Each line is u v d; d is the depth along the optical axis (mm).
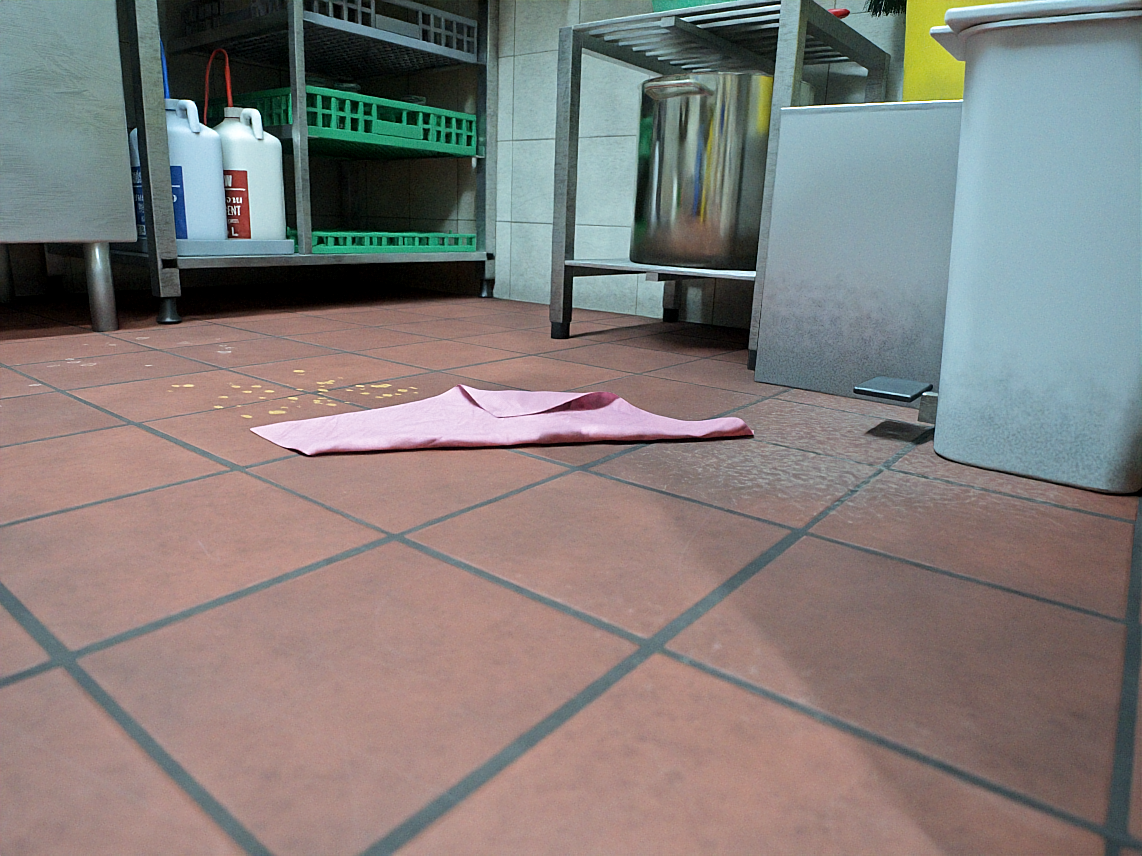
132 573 432
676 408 881
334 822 261
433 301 1890
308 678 342
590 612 412
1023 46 592
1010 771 298
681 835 262
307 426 743
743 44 1269
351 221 2294
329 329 1374
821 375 992
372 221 2286
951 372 694
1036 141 603
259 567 448
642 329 1532
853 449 743
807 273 977
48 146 1118
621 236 1750
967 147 643
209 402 825
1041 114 596
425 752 298
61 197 1146
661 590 440
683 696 341
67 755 285
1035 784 290
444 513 542
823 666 368
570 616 407
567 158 1272
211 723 309
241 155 1446
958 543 523
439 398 869
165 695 325
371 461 649
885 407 930
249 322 1426
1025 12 578
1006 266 639
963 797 283
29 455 627
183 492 560
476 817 266
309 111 1537
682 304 1685
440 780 283
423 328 1429
